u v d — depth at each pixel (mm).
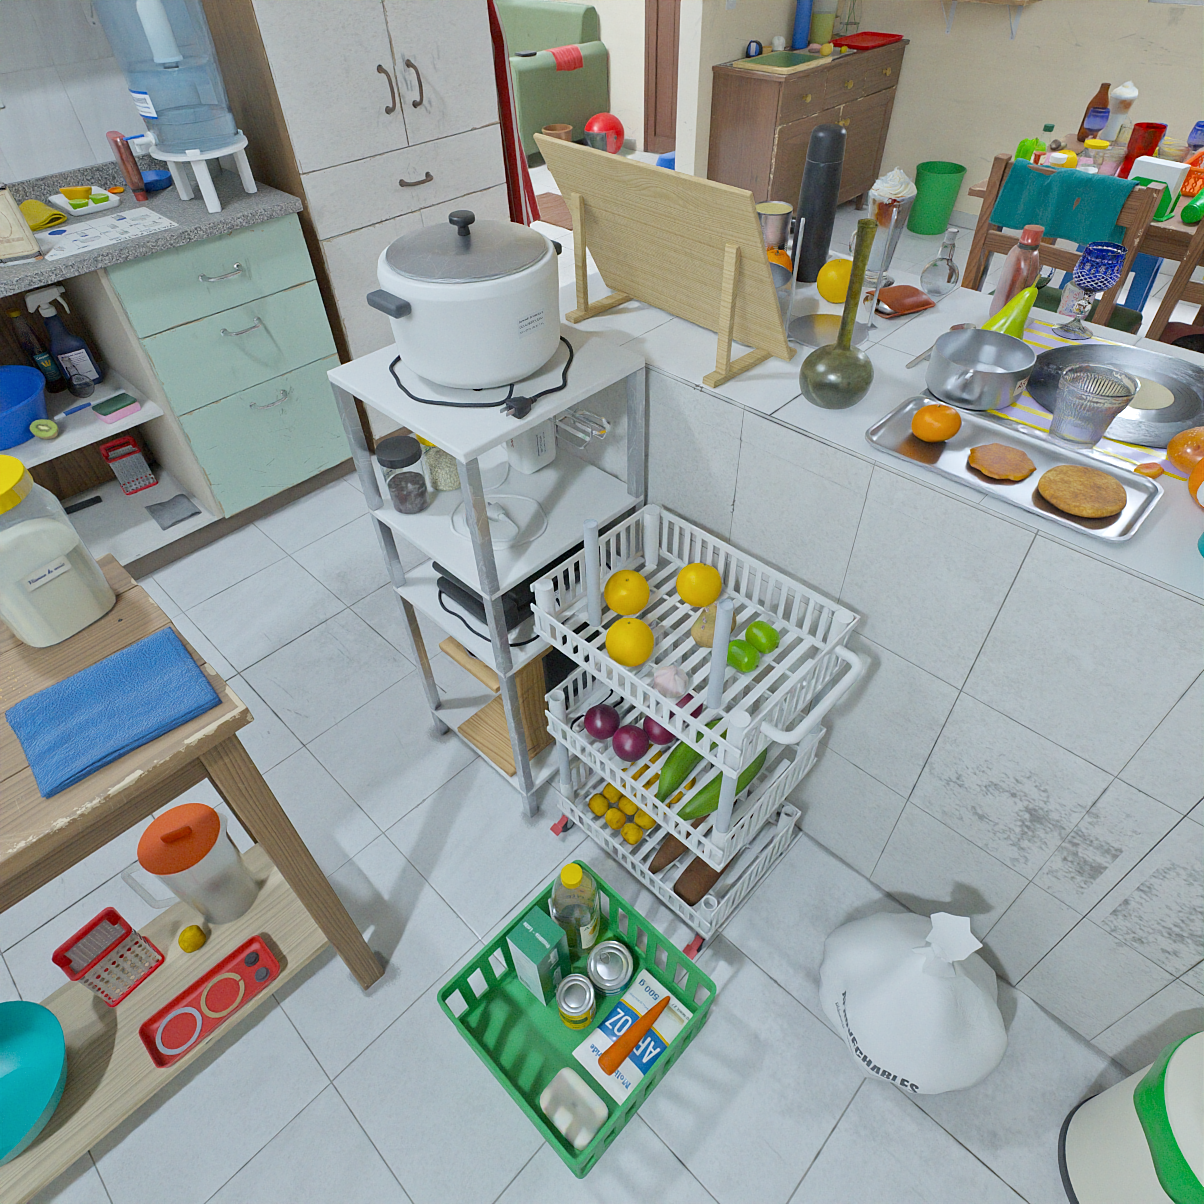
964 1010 1141
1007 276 1220
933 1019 1123
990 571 970
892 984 1157
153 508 2296
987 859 1258
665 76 4941
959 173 3851
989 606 999
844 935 1278
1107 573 863
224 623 2102
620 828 1535
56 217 1874
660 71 4947
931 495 970
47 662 911
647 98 5097
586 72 5053
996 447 998
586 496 1353
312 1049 1341
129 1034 1219
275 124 1998
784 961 1428
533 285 1011
